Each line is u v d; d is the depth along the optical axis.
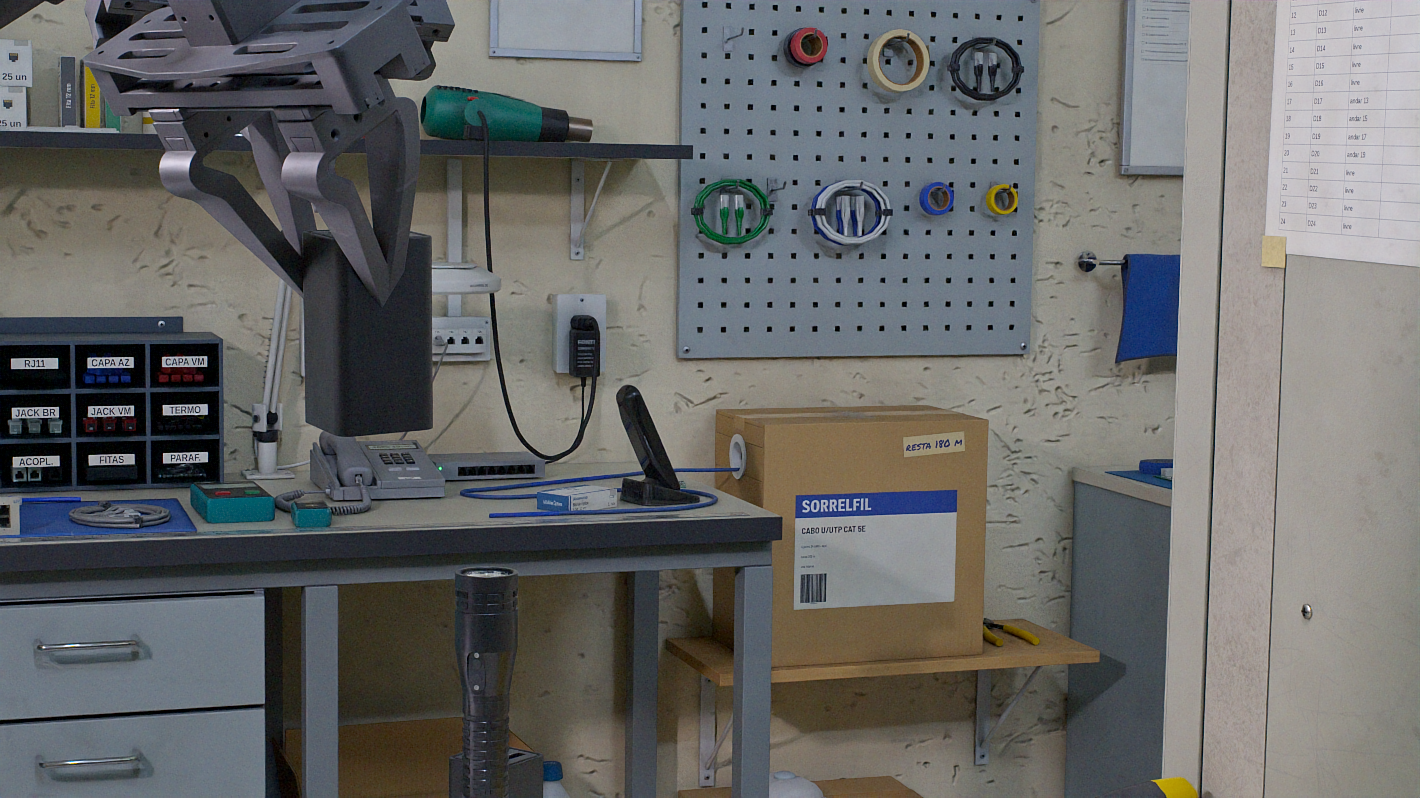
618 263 3.326
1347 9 1.204
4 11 0.997
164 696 2.600
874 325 3.454
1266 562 1.292
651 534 2.770
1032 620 3.616
